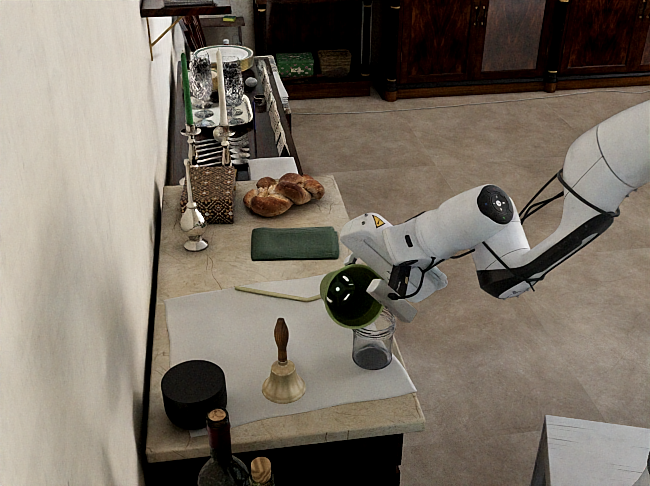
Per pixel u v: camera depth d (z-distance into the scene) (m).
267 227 1.867
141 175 1.651
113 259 1.146
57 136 0.817
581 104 5.138
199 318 1.552
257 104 2.890
